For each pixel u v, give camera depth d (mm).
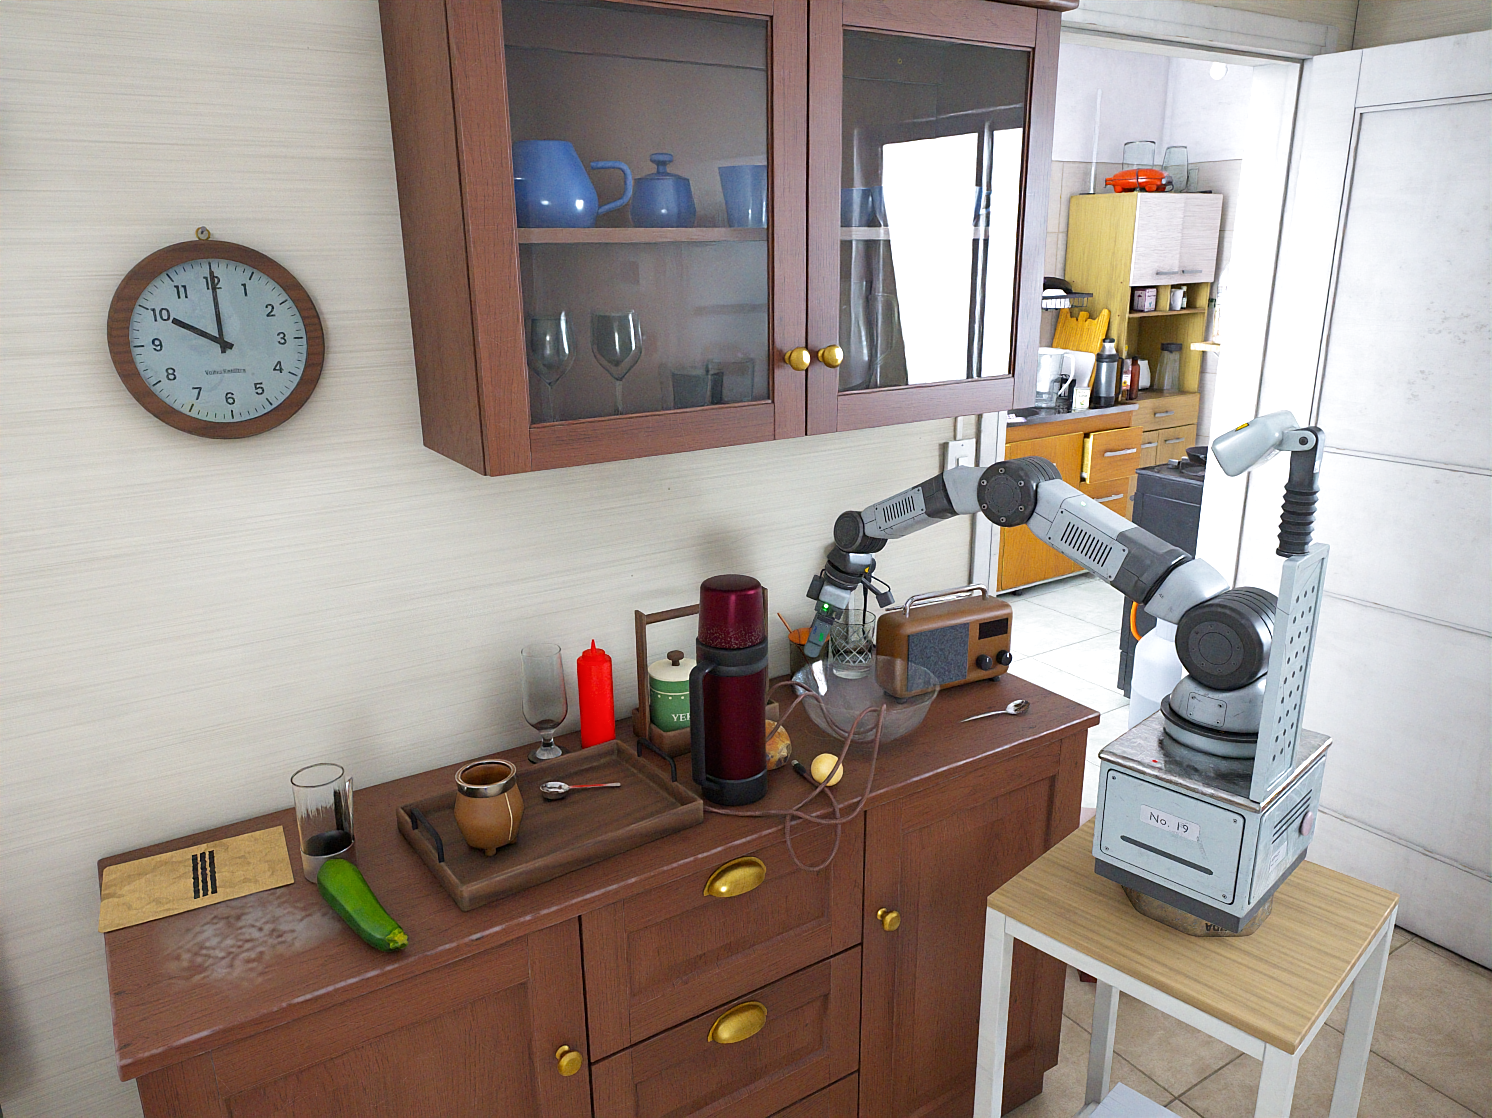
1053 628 4644
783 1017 1616
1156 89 5462
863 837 1605
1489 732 2365
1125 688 3853
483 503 1618
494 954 1297
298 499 1470
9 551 1301
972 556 2223
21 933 1412
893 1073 1798
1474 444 2289
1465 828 2442
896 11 1478
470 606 1647
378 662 1588
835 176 1488
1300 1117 2048
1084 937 1394
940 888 1737
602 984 1400
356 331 1458
